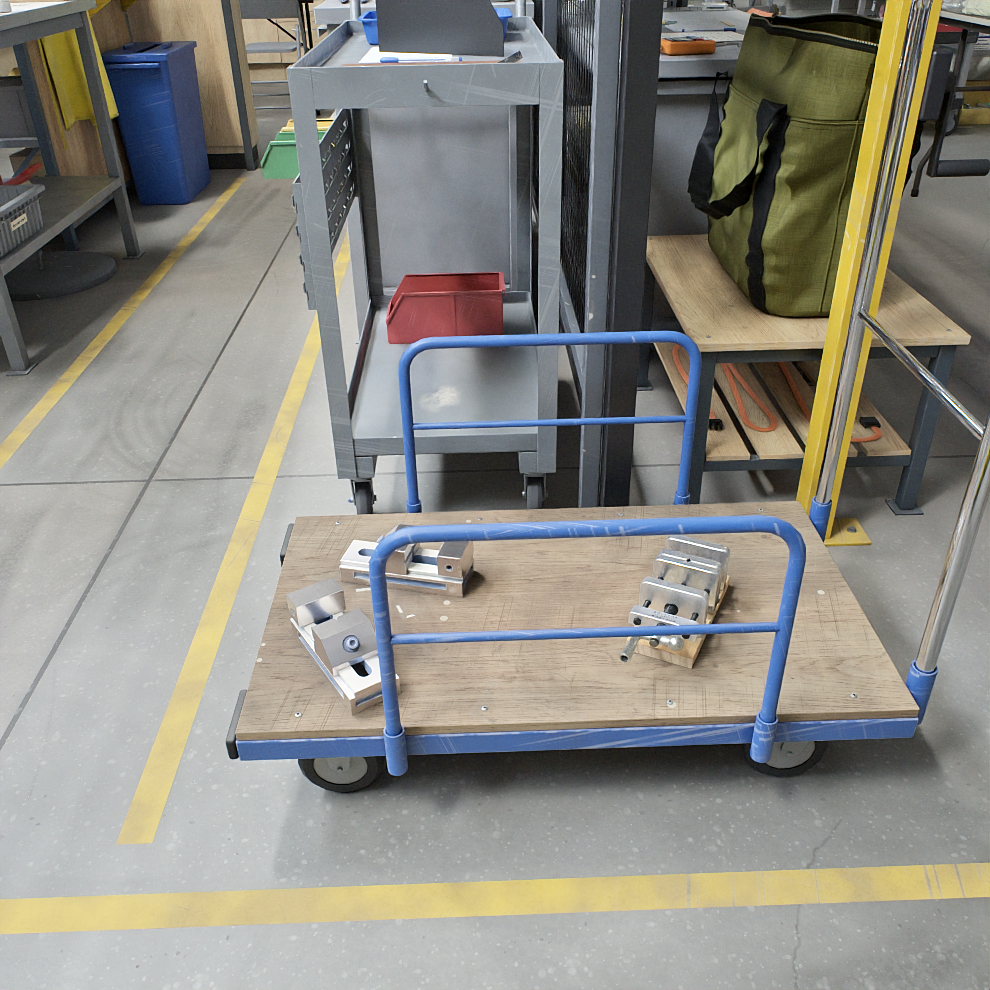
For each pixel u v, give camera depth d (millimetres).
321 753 1224
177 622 1693
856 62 1547
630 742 1231
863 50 1533
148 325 2956
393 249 2694
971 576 1770
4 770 1401
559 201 1540
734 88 1929
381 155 2555
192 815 1325
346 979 1115
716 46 2219
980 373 2545
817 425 1755
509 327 2314
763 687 1256
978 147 4973
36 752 1431
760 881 1219
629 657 1226
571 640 1345
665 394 2466
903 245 3533
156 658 1610
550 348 1678
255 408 2436
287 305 3090
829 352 1684
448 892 1213
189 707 1508
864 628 1356
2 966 1137
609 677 1278
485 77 1436
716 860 1247
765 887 1211
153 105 3989
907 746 1412
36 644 1647
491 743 1224
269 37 7210
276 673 1296
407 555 1430
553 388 1720
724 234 1988
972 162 1507
